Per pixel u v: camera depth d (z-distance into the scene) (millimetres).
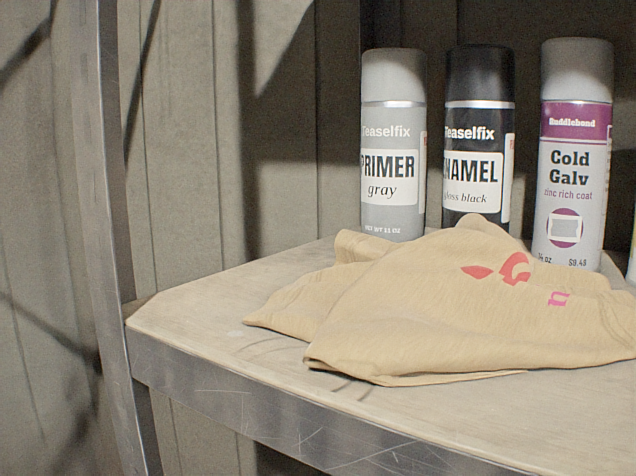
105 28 318
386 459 214
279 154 734
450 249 332
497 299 276
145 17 859
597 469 168
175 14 810
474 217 419
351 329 254
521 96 517
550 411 211
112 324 329
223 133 794
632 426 191
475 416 212
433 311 294
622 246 482
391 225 484
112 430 1273
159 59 855
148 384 322
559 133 388
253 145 761
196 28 786
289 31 680
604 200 394
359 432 220
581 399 218
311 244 529
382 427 212
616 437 185
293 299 342
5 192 1058
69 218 1168
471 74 415
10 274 1091
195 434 1022
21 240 1106
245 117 760
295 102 698
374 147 474
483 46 406
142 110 913
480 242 325
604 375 238
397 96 455
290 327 295
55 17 1059
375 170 479
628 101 451
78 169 318
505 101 418
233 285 399
